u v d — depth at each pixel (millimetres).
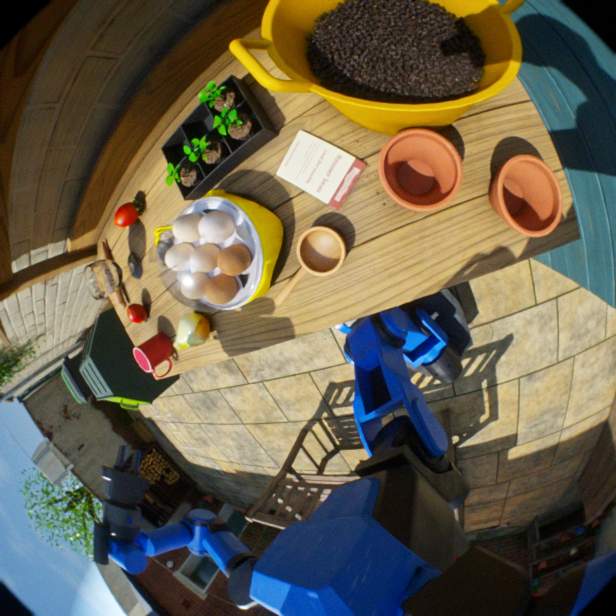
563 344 919
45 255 499
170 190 435
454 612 61
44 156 222
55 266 499
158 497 3791
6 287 335
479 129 217
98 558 185
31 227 349
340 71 189
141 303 635
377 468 404
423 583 124
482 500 1646
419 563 153
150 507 3519
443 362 919
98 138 307
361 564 160
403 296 364
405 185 289
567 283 808
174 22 149
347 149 300
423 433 423
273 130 308
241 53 125
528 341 1022
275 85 140
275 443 2233
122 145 331
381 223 332
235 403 2169
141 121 304
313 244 376
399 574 139
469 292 1076
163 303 585
